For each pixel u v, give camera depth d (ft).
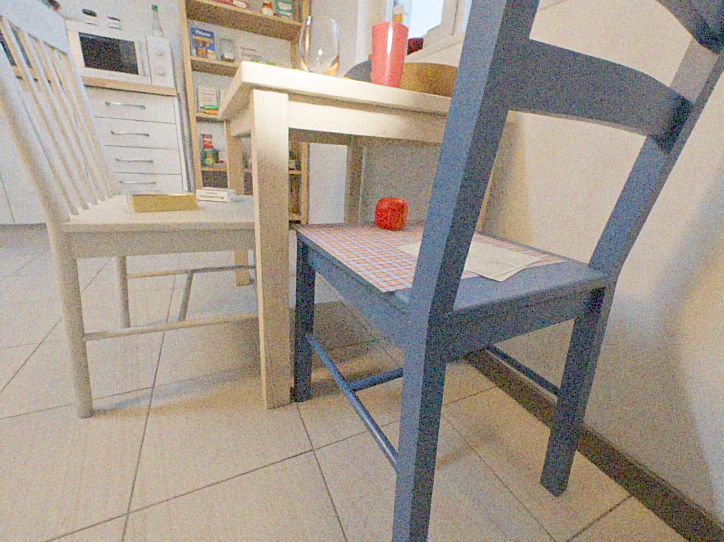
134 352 3.110
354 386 1.876
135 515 1.755
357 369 3.080
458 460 2.208
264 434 2.308
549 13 2.304
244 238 2.381
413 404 1.190
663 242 1.831
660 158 1.401
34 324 3.459
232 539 1.677
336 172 6.275
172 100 5.791
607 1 1.979
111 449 2.122
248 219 2.319
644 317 1.942
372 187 4.972
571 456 1.957
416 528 1.330
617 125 1.102
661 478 1.925
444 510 1.885
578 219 2.241
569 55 0.894
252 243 2.417
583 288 1.514
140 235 2.110
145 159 5.906
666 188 1.799
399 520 1.372
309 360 2.522
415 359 1.150
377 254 1.679
